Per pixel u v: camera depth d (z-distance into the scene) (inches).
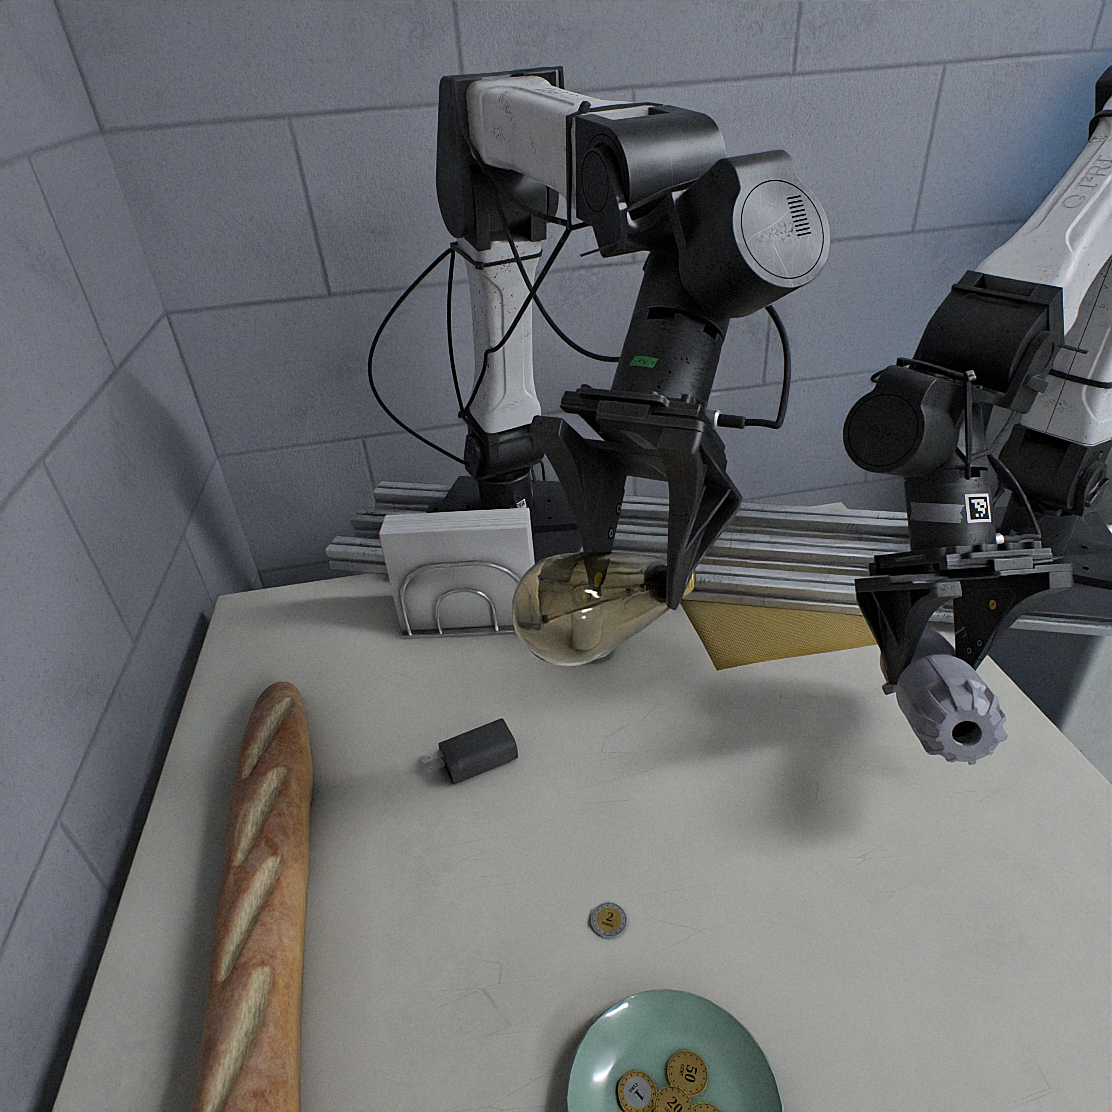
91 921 23.13
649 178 16.54
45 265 26.30
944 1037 18.32
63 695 23.45
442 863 22.98
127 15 30.71
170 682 31.32
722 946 20.43
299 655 31.21
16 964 19.51
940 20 36.07
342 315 38.65
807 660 29.22
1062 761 24.69
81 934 22.51
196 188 34.45
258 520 44.15
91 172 31.13
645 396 15.44
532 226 26.02
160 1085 18.47
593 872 22.44
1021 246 20.99
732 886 21.82
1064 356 26.50
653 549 34.97
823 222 14.86
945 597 19.84
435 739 27.04
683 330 16.62
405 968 20.45
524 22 33.20
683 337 16.61
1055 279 20.00
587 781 25.15
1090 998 18.84
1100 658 41.92
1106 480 27.89
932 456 19.93
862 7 35.19
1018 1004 18.83
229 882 20.94
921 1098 17.33
